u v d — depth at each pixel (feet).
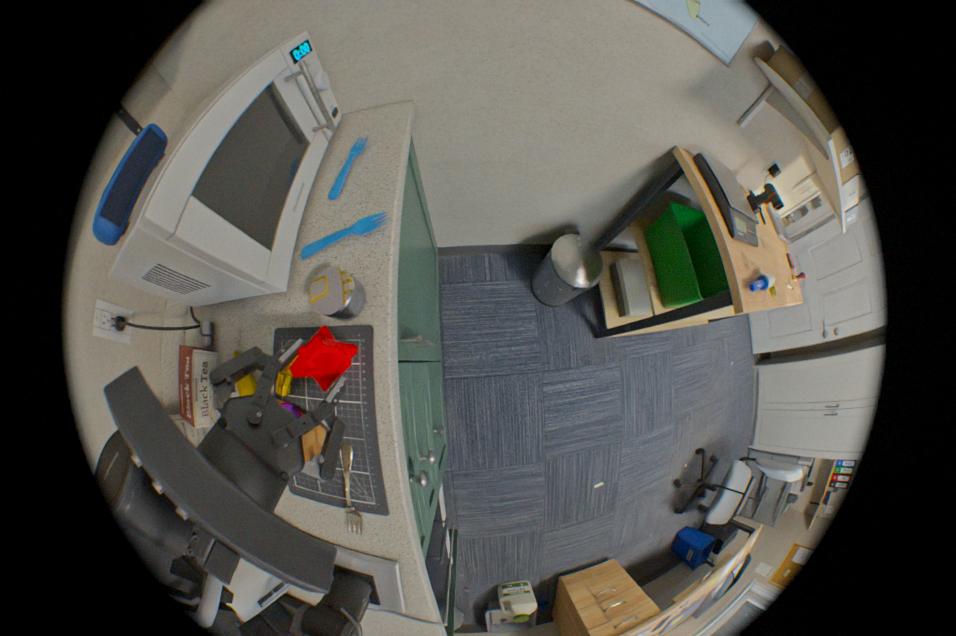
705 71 0.489
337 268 0.823
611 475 3.476
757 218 1.383
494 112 1.477
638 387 3.835
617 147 1.713
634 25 0.447
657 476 3.430
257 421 0.379
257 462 0.293
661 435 3.631
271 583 0.300
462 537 3.180
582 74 1.017
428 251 2.892
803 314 1.918
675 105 0.989
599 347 3.970
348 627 0.256
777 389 2.734
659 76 0.787
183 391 0.604
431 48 0.864
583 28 0.621
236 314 0.925
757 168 1.083
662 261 2.429
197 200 0.331
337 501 0.766
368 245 1.017
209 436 0.246
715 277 2.125
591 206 2.800
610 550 3.033
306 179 0.973
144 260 0.246
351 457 0.811
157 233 0.214
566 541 3.154
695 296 1.904
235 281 0.682
